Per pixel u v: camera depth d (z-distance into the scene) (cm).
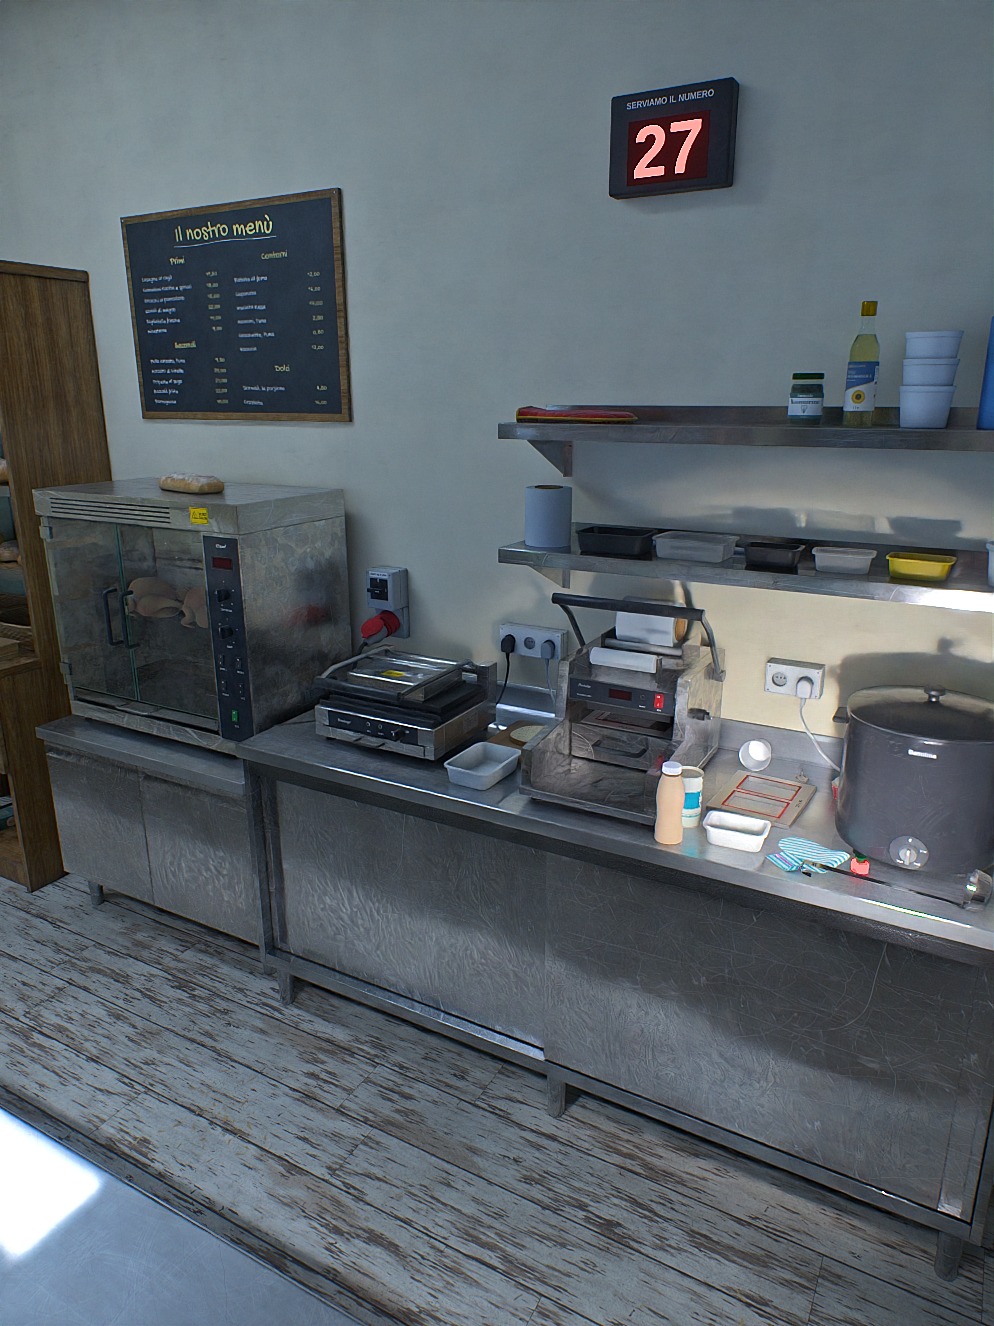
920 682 220.6
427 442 272.6
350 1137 227.8
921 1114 181.5
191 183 292.0
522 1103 238.5
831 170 202.9
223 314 296.7
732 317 221.0
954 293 197.2
